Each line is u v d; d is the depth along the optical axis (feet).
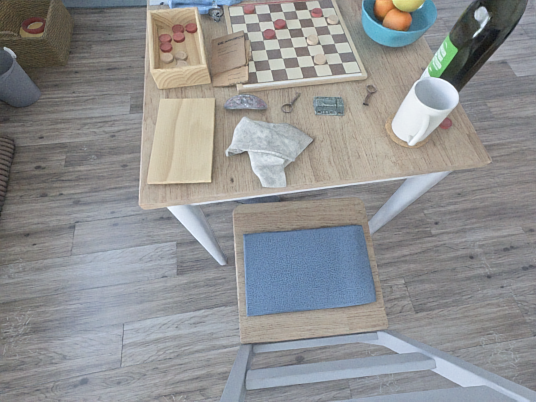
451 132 1.791
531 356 3.471
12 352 3.273
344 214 2.557
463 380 1.256
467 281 3.818
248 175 1.599
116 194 4.147
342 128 1.768
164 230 3.948
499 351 3.476
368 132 1.763
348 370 1.417
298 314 2.187
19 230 3.865
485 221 4.205
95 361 3.259
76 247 3.798
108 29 5.628
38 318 3.425
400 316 3.597
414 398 1.050
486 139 4.857
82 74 5.104
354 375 1.411
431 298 3.705
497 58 5.728
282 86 1.873
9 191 4.098
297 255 2.310
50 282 3.600
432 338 3.503
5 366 3.216
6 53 4.420
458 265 3.907
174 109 1.716
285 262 2.284
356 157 1.681
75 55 5.291
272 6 2.199
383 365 1.433
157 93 1.828
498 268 3.912
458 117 1.845
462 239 4.071
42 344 3.314
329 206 2.584
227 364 3.296
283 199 4.223
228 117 1.768
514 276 3.874
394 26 1.917
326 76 1.904
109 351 3.305
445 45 1.480
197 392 3.170
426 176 2.040
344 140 1.729
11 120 4.616
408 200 2.433
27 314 3.439
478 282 3.819
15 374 3.188
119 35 5.573
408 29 2.141
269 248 2.322
